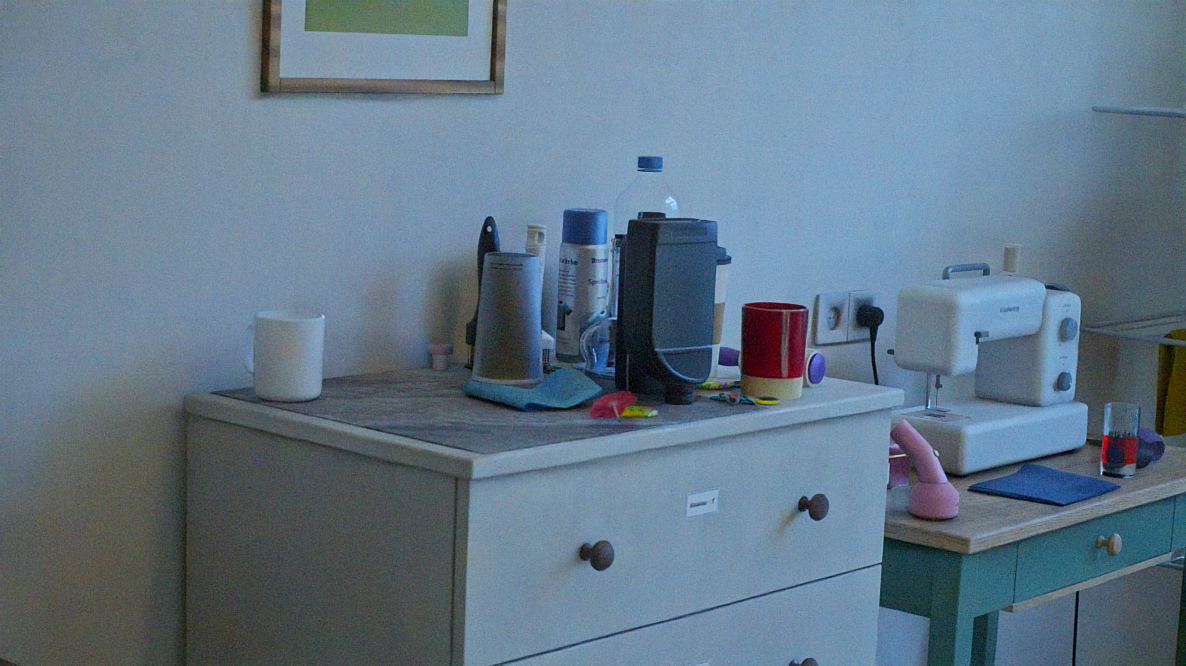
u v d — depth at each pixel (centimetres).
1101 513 313.7
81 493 244.2
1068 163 400.3
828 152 343.2
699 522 251.0
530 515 229.2
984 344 350.5
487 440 229.8
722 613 256.4
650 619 246.4
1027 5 383.1
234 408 245.1
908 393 368.7
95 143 240.0
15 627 239.4
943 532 289.7
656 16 308.4
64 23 234.8
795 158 336.9
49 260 237.3
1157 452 345.9
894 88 354.8
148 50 243.8
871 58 349.0
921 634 381.6
